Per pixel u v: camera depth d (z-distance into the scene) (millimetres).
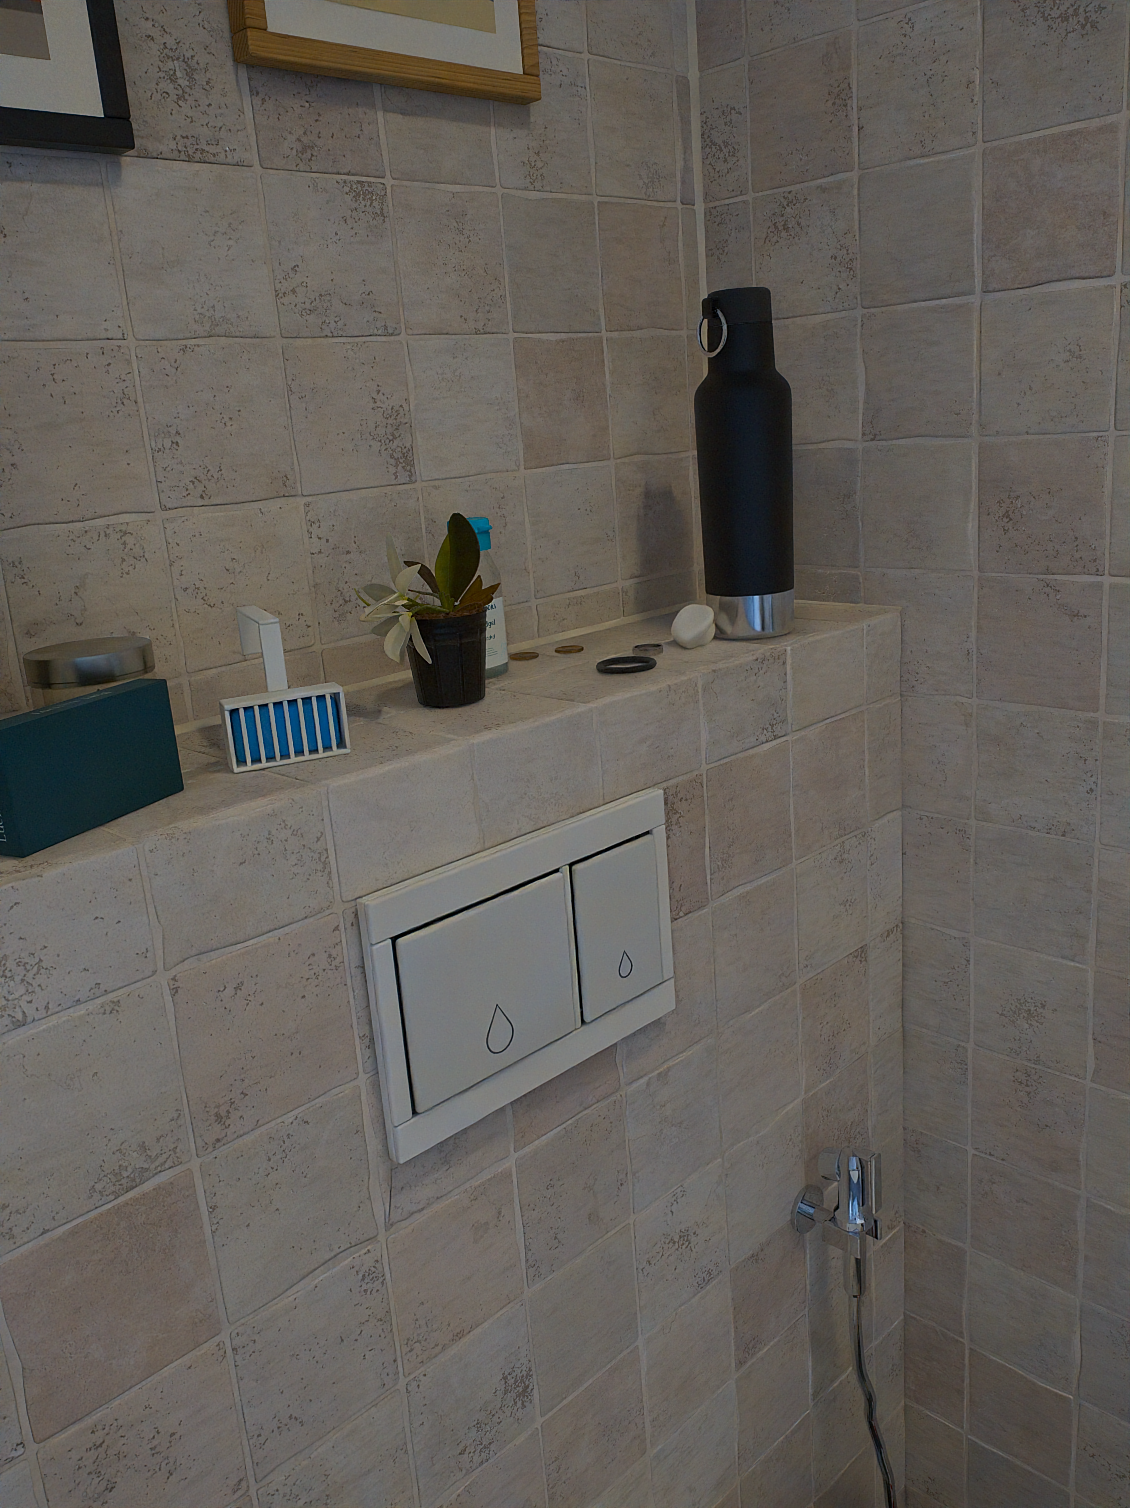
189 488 805
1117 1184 1039
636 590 1115
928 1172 1178
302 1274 704
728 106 1060
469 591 832
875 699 1045
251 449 832
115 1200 618
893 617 1047
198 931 628
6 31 677
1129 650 928
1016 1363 1157
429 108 894
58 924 577
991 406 958
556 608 1049
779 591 975
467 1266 796
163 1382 650
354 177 860
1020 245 914
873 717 1046
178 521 803
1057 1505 1162
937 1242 1189
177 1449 662
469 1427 818
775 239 1058
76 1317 610
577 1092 848
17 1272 586
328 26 811
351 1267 728
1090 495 921
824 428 1067
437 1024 728
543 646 1026
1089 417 908
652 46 1038
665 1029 906
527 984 776
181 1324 653
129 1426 639
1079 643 953
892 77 953
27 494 735
